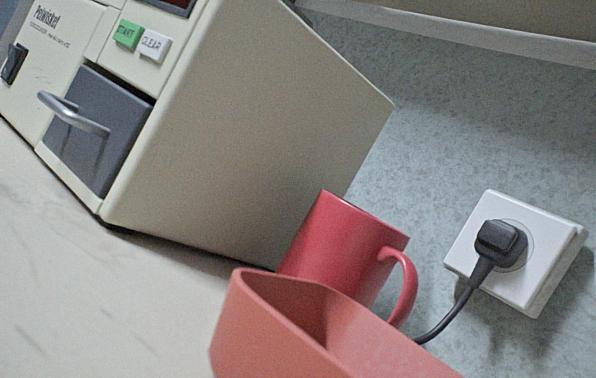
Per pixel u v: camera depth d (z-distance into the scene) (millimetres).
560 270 472
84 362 203
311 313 333
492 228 474
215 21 352
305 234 404
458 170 586
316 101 438
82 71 441
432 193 597
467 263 506
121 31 411
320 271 387
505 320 513
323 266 387
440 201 588
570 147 523
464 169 582
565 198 512
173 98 355
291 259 405
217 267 427
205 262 422
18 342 195
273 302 296
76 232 334
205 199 405
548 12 515
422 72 654
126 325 248
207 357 260
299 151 448
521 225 486
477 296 534
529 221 483
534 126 550
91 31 454
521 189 539
